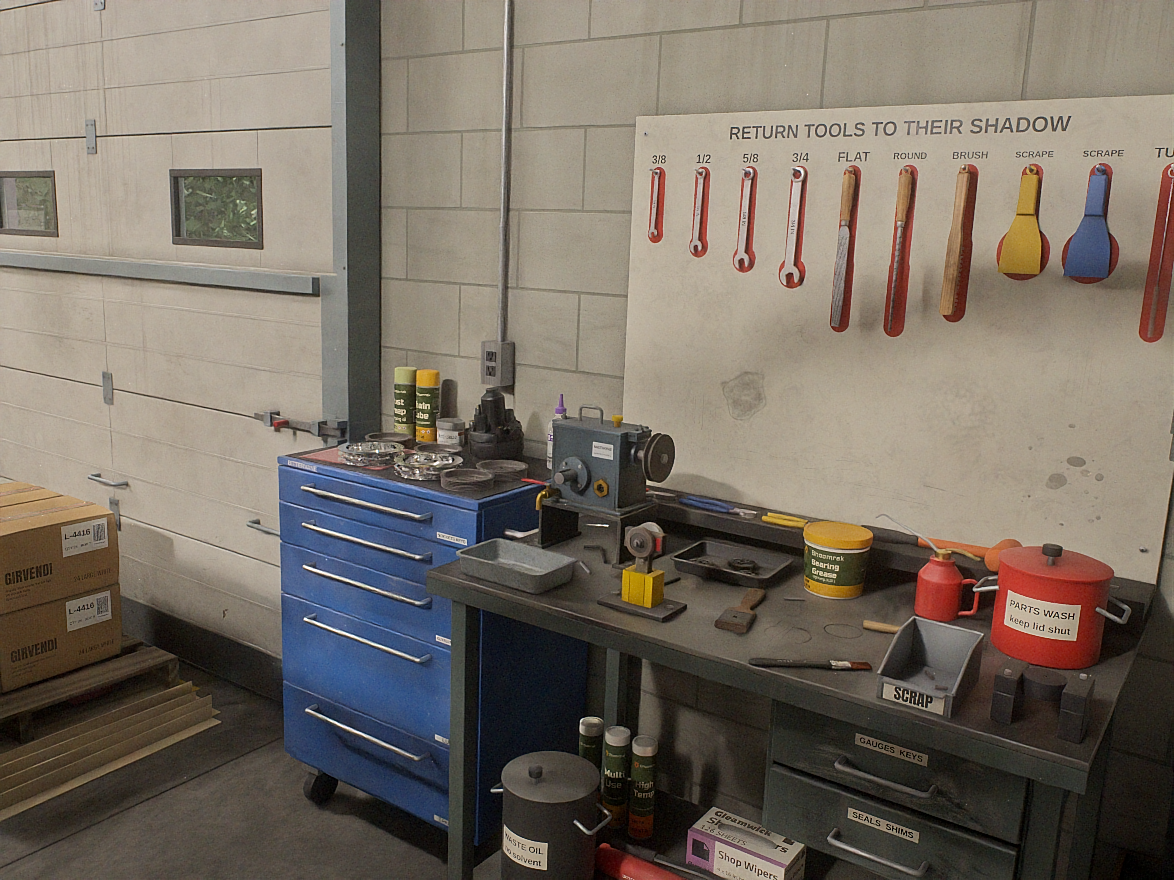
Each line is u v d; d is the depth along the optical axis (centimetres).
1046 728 143.4
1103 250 184.8
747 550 211.9
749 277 227.5
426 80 275.9
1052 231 190.8
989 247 197.6
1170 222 179.6
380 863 253.2
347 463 249.9
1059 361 193.3
